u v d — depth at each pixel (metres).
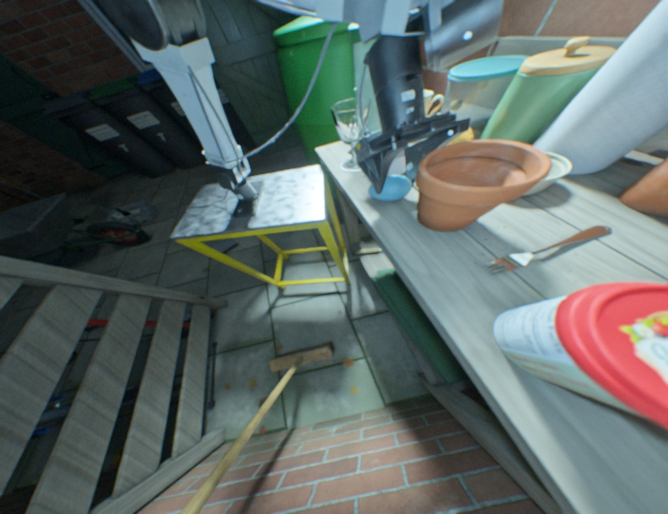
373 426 0.644
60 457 0.437
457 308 0.227
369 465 0.465
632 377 0.096
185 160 2.563
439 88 0.633
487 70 0.373
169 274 1.475
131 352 0.648
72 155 2.605
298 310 1.092
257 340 1.033
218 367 0.988
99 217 2.302
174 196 2.255
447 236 0.290
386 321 0.965
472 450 0.432
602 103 0.241
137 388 0.679
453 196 0.202
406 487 0.379
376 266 0.955
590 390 0.122
